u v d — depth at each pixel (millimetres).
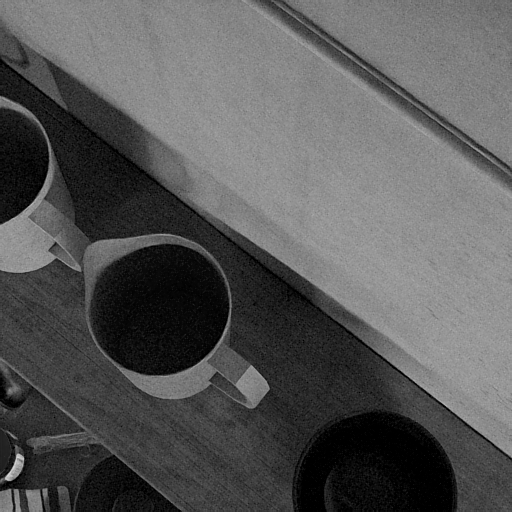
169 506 1390
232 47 604
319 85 565
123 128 926
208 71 663
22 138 931
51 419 1785
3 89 1023
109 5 689
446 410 947
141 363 956
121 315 948
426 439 860
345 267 809
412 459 914
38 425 1783
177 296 970
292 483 848
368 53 496
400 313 809
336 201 699
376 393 951
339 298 896
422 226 630
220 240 986
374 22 468
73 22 773
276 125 659
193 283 941
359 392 951
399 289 761
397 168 584
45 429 1781
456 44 437
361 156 606
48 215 848
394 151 568
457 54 443
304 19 513
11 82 1025
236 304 971
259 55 587
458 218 583
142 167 997
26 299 973
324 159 650
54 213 848
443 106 489
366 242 726
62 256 937
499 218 547
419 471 912
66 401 951
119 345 960
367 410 860
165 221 990
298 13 512
